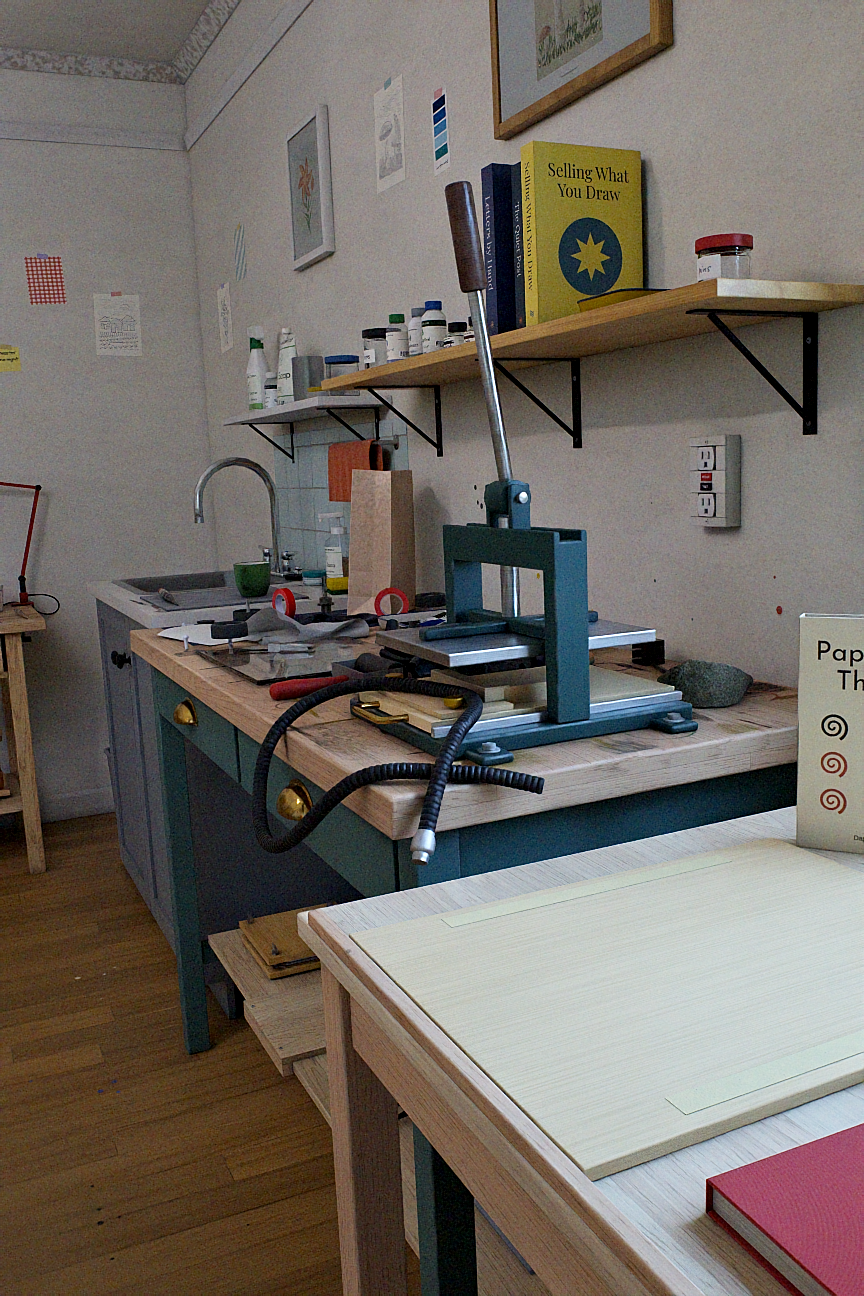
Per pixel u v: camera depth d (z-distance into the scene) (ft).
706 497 4.744
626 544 5.479
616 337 4.773
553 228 4.832
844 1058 2.023
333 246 8.555
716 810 3.878
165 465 12.591
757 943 2.526
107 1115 6.648
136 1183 5.984
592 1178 1.754
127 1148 6.307
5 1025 7.813
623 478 5.441
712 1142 1.843
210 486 12.840
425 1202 3.580
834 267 4.075
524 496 3.904
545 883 3.027
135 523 12.532
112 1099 6.821
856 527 4.121
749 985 2.326
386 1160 2.983
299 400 8.534
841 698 3.090
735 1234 1.607
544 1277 2.007
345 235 8.351
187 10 10.561
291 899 7.862
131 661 8.470
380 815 3.284
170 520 12.695
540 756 3.582
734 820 3.477
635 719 3.853
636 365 5.243
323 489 9.371
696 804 3.837
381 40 7.405
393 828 3.215
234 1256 5.386
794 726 3.831
